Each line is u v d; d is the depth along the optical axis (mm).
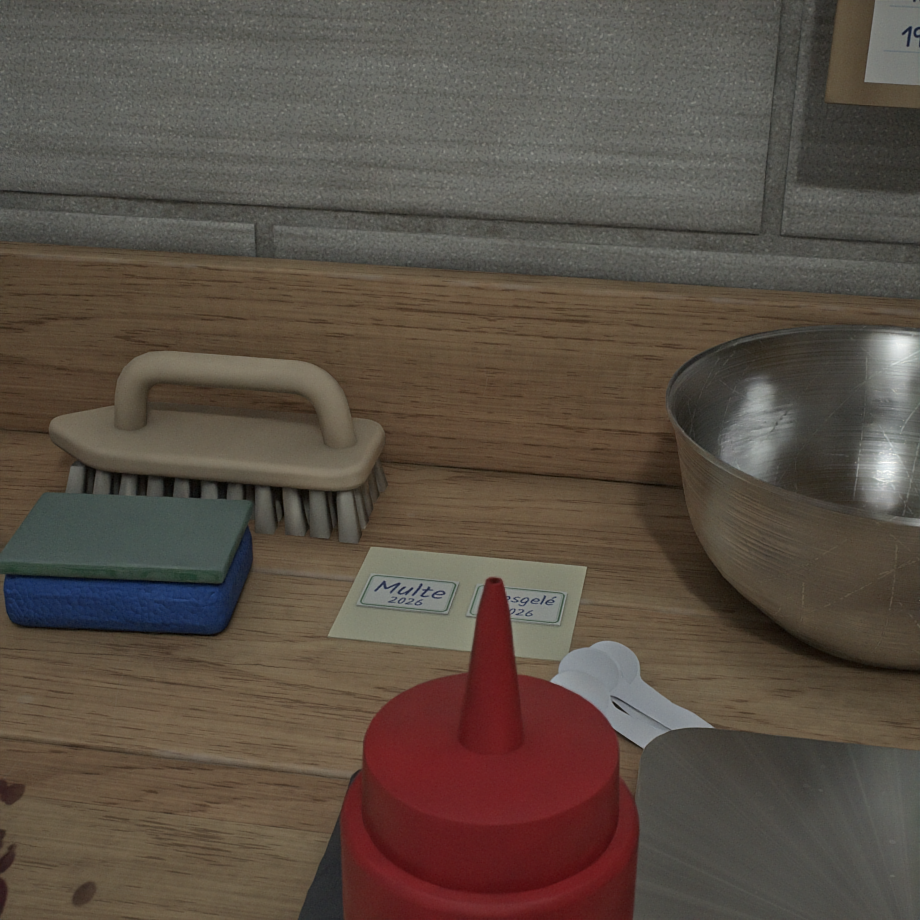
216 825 534
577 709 287
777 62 703
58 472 786
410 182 755
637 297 736
